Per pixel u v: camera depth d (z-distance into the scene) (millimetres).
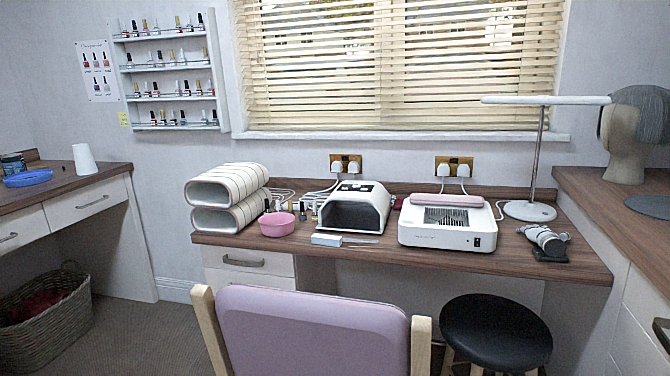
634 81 1207
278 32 1545
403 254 1062
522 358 1062
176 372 1650
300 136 1575
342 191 1262
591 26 1194
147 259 2087
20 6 1825
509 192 1414
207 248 1310
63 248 2233
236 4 1583
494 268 995
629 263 851
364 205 1397
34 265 2133
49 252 2213
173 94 1732
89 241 2144
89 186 1722
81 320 1886
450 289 1596
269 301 664
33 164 2004
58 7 1763
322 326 634
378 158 1542
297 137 1580
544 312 1473
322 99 1588
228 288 699
